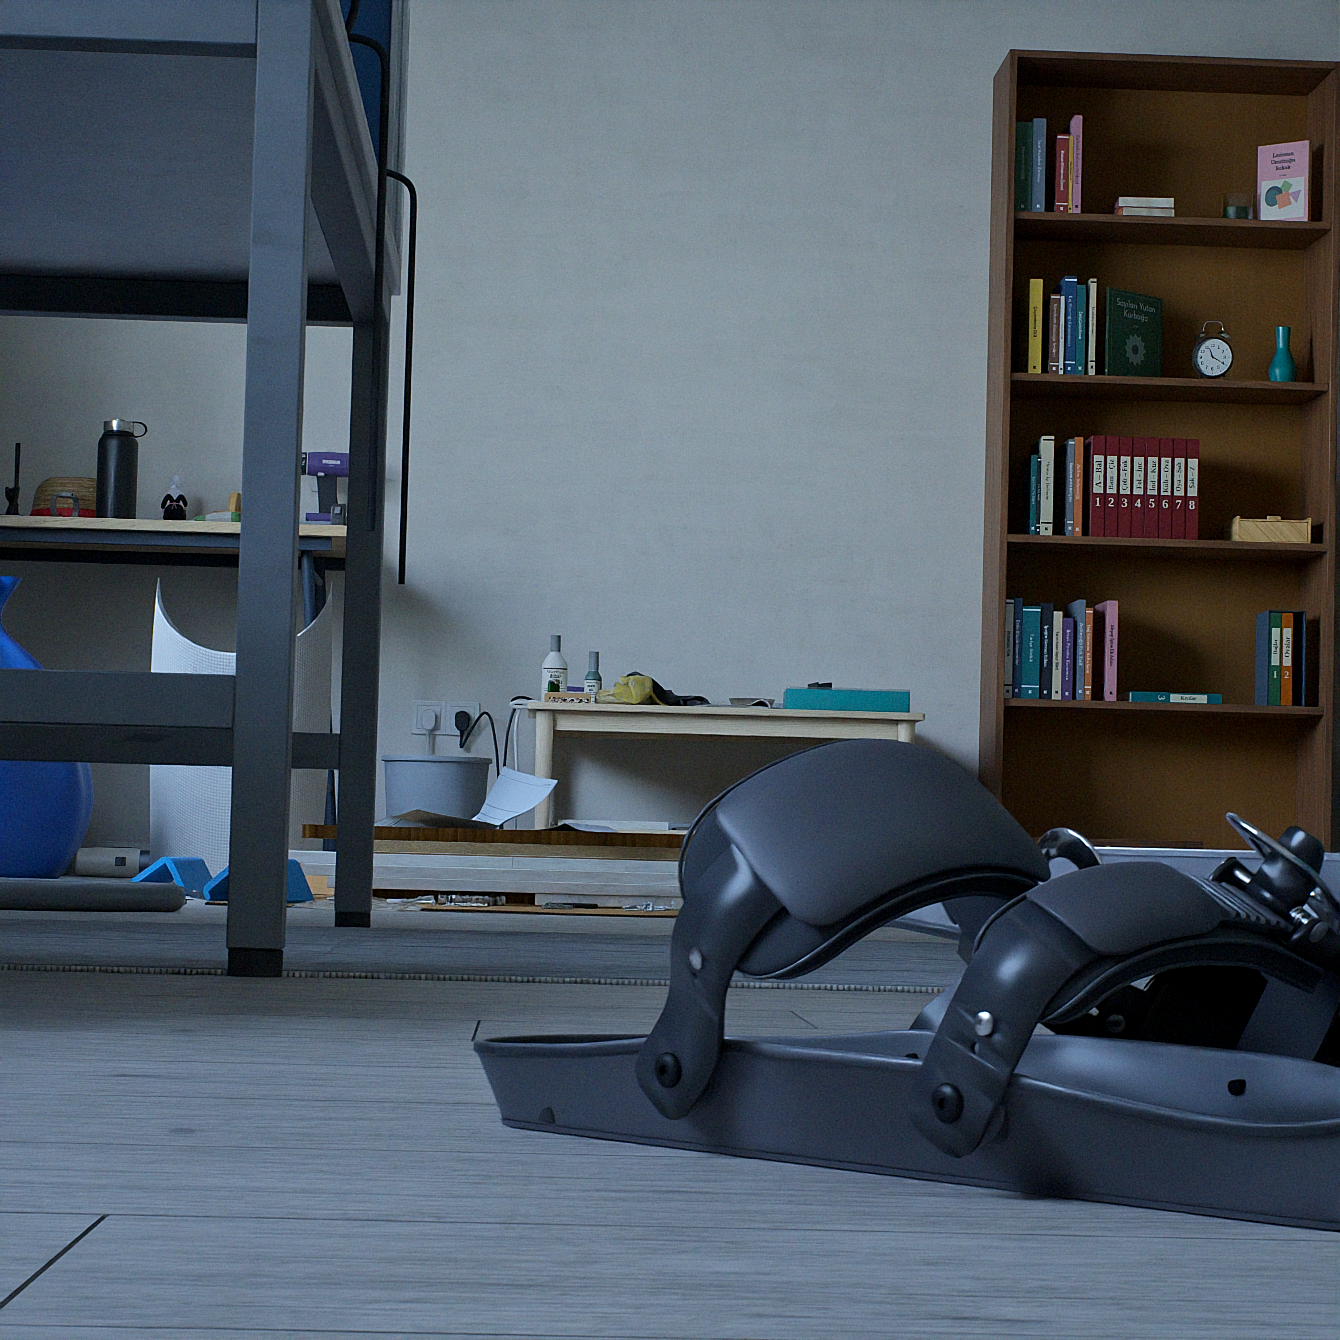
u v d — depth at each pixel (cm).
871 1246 82.2
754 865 100.3
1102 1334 68.1
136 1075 133.3
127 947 270.2
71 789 557.7
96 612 760.9
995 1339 66.9
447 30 772.4
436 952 278.1
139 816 758.7
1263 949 97.3
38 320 764.1
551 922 410.6
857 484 770.9
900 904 99.8
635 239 771.7
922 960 291.2
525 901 488.4
